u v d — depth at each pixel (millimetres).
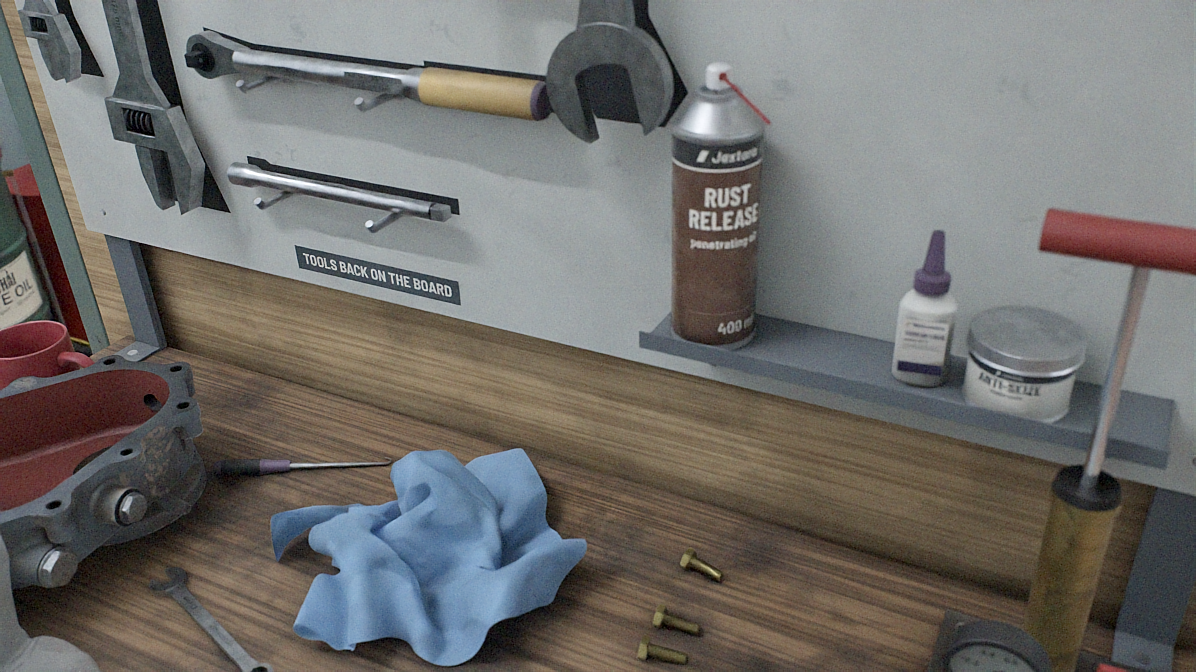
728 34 759
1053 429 692
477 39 860
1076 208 703
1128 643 835
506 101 832
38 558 865
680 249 777
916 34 699
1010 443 806
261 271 1123
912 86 716
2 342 1143
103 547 978
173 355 1276
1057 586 712
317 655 855
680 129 734
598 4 751
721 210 746
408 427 1128
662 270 880
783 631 860
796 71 748
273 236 1086
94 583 938
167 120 1025
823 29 726
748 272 781
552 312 958
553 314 959
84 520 910
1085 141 682
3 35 1182
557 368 1032
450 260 987
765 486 979
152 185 1078
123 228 1196
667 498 1011
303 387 1204
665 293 890
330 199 989
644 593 902
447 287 1005
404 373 1140
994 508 876
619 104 826
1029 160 703
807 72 745
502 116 884
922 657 833
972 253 750
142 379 1050
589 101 802
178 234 1156
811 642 849
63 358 1114
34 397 1024
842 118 748
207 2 978
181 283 1248
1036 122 690
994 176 718
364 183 992
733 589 903
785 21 735
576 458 1078
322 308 1152
